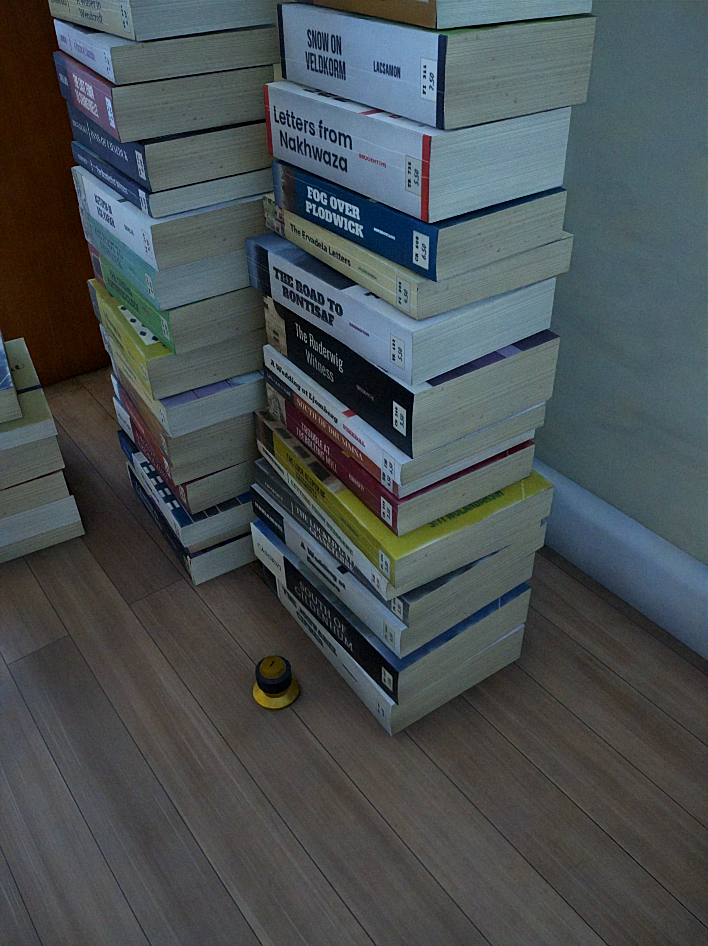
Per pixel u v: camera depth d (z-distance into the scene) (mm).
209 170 615
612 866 585
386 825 617
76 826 621
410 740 678
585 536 806
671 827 607
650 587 757
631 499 758
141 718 702
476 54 409
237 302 688
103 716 704
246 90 606
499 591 679
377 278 504
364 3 443
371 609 640
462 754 665
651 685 714
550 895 570
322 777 652
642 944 539
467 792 638
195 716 702
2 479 809
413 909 565
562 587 814
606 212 653
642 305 661
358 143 473
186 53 568
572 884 575
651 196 612
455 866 590
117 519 918
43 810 632
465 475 582
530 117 454
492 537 610
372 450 552
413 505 566
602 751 663
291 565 725
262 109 620
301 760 665
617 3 569
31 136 978
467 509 601
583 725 684
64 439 1049
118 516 922
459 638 659
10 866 595
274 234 608
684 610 732
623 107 601
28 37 921
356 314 518
